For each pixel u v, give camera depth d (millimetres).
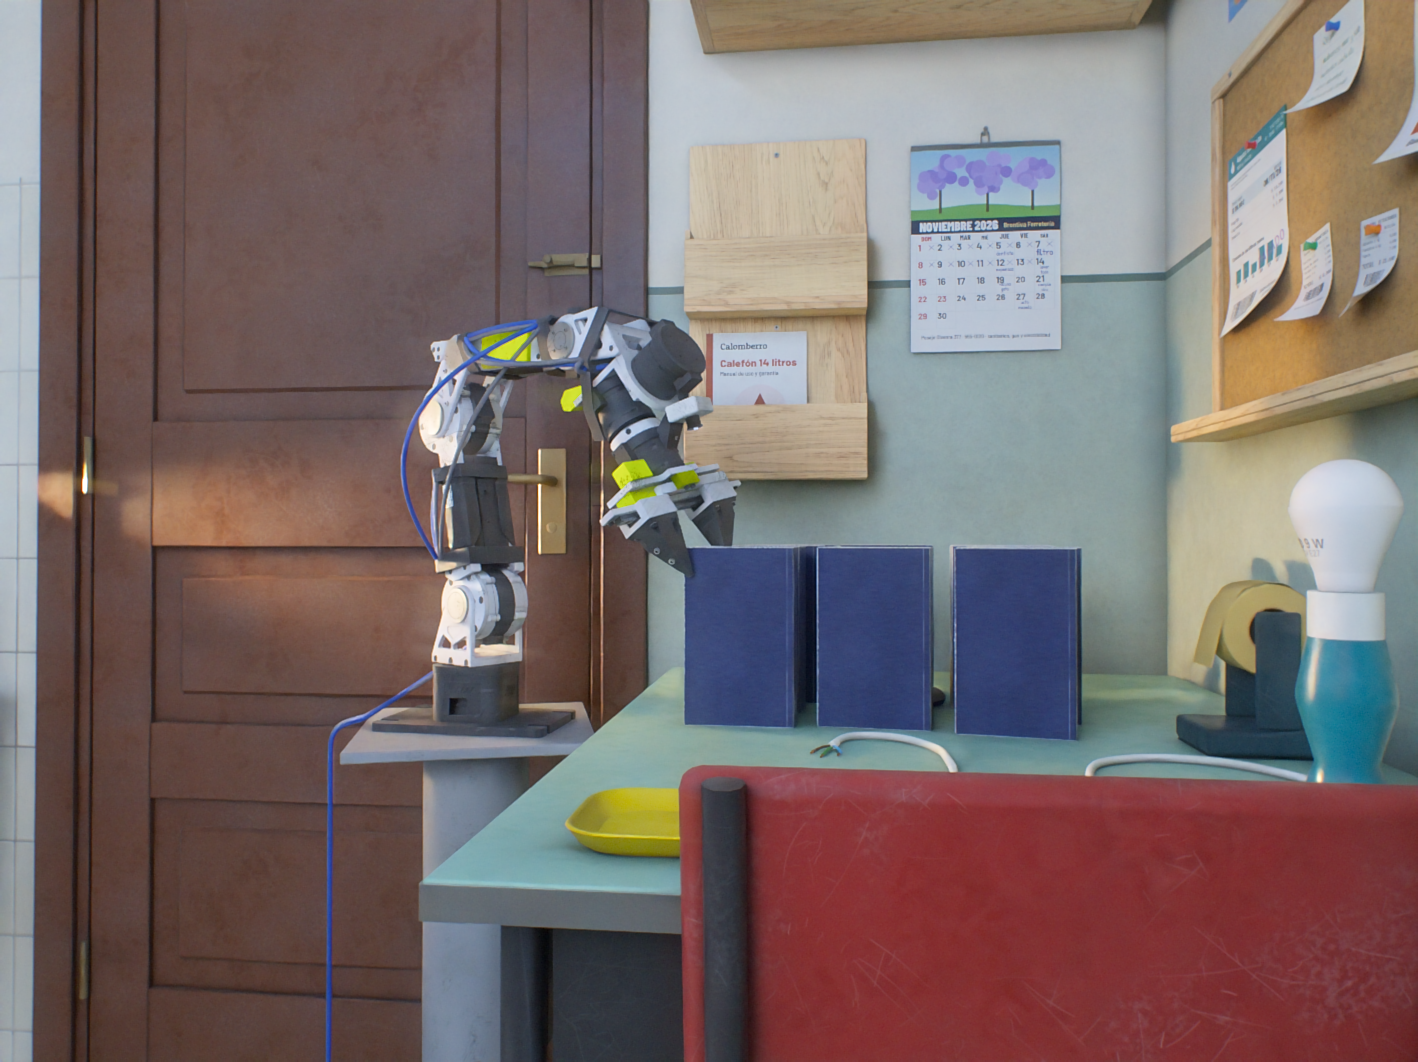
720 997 485
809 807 488
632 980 575
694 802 495
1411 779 779
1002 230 1433
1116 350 1417
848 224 1456
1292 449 1024
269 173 1577
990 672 943
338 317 1561
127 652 1591
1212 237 1198
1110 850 473
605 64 1493
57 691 1587
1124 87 1420
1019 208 1430
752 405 1416
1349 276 896
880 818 484
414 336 1546
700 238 1482
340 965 1551
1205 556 1261
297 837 1559
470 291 1536
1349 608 601
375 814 1552
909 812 482
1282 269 1029
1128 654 1411
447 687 1163
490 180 1534
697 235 1482
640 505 959
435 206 1544
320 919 1553
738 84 1486
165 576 1597
